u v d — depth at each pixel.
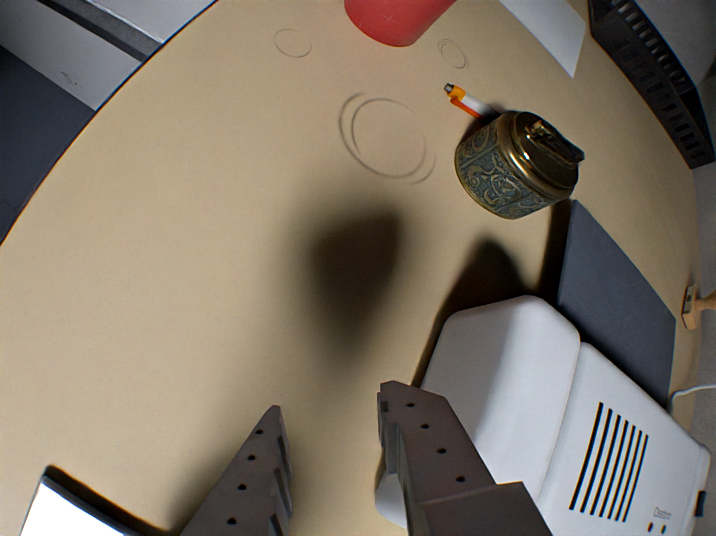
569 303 0.262
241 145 0.221
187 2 0.432
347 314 0.226
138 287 0.180
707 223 0.542
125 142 0.191
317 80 0.254
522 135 0.242
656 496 0.210
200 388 0.182
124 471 0.154
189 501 0.164
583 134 0.398
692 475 0.246
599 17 0.571
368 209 0.248
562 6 0.495
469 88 0.322
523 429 0.160
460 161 0.280
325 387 0.210
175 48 0.215
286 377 0.202
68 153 0.174
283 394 0.199
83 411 0.153
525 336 0.176
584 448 0.179
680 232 0.493
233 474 0.079
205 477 0.171
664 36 0.635
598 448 0.185
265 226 0.217
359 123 0.260
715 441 0.359
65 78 0.687
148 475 0.159
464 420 0.172
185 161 0.204
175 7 0.444
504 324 0.187
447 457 0.080
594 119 0.424
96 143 0.183
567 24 0.478
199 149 0.209
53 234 0.164
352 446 0.208
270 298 0.209
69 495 0.132
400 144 0.271
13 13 0.529
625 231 0.393
